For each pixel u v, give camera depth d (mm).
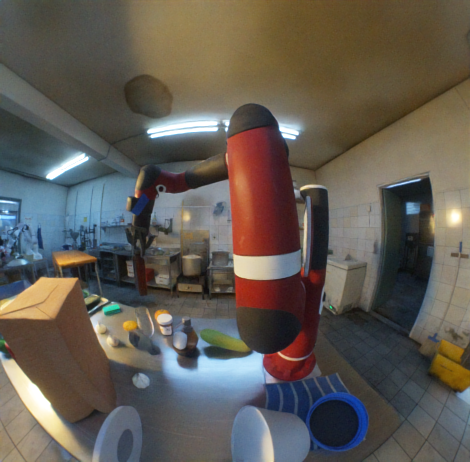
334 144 1789
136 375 224
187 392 232
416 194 1663
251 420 105
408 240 1965
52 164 1238
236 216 199
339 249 2358
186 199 3007
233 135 208
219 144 2349
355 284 1518
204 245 3040
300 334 307
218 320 702
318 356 350
